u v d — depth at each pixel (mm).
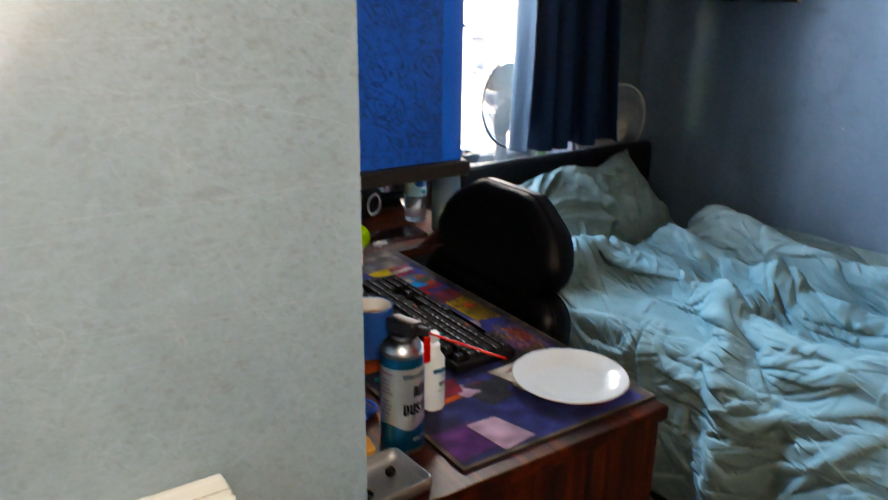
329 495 677
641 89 3249
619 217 2733
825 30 2559
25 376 510
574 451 1200
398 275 1850
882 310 2172
